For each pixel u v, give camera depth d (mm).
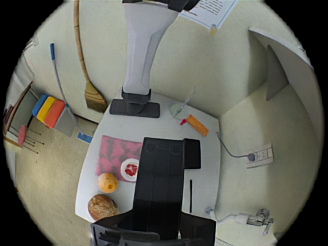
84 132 1022
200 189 314
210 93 416
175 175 118
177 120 407
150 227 79
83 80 450
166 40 245
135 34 83
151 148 138
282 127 157
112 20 163
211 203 298
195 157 341
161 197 104
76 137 954
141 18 60
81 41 211
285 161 119
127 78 171
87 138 996
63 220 360
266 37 62
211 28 166
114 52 297
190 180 314
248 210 167
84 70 327
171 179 117
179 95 479
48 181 518
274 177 140
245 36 137
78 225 450
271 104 212
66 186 648
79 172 810
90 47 255
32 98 522
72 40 186
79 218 520
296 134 95
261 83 254
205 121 459
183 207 268
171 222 84
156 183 114
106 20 156
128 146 303
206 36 199
